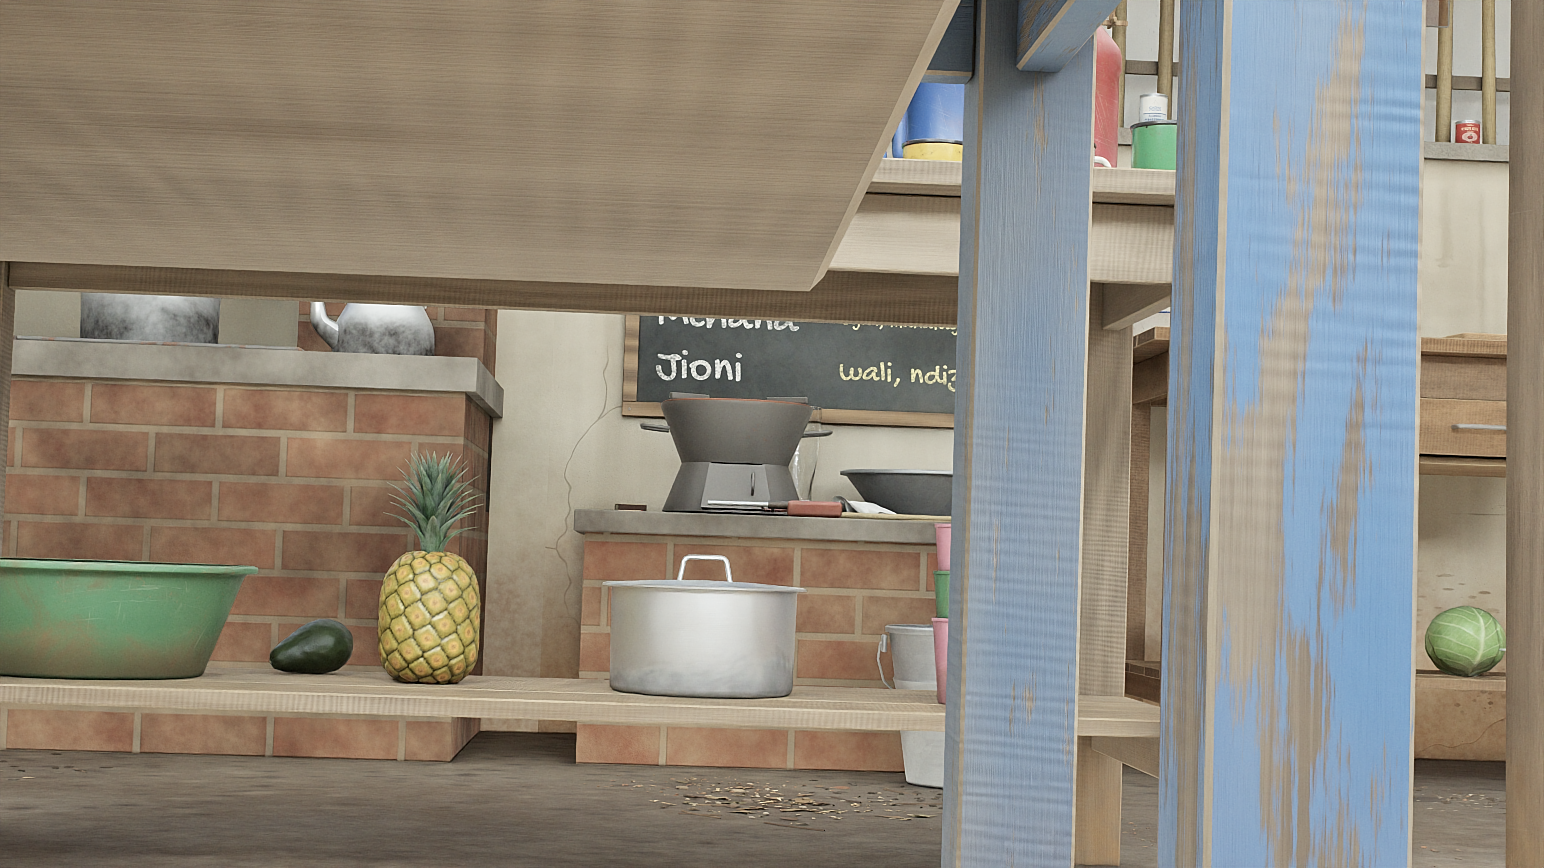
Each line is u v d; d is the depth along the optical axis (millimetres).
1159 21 5169
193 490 4009
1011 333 1157
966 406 1166
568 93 196
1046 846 1143
